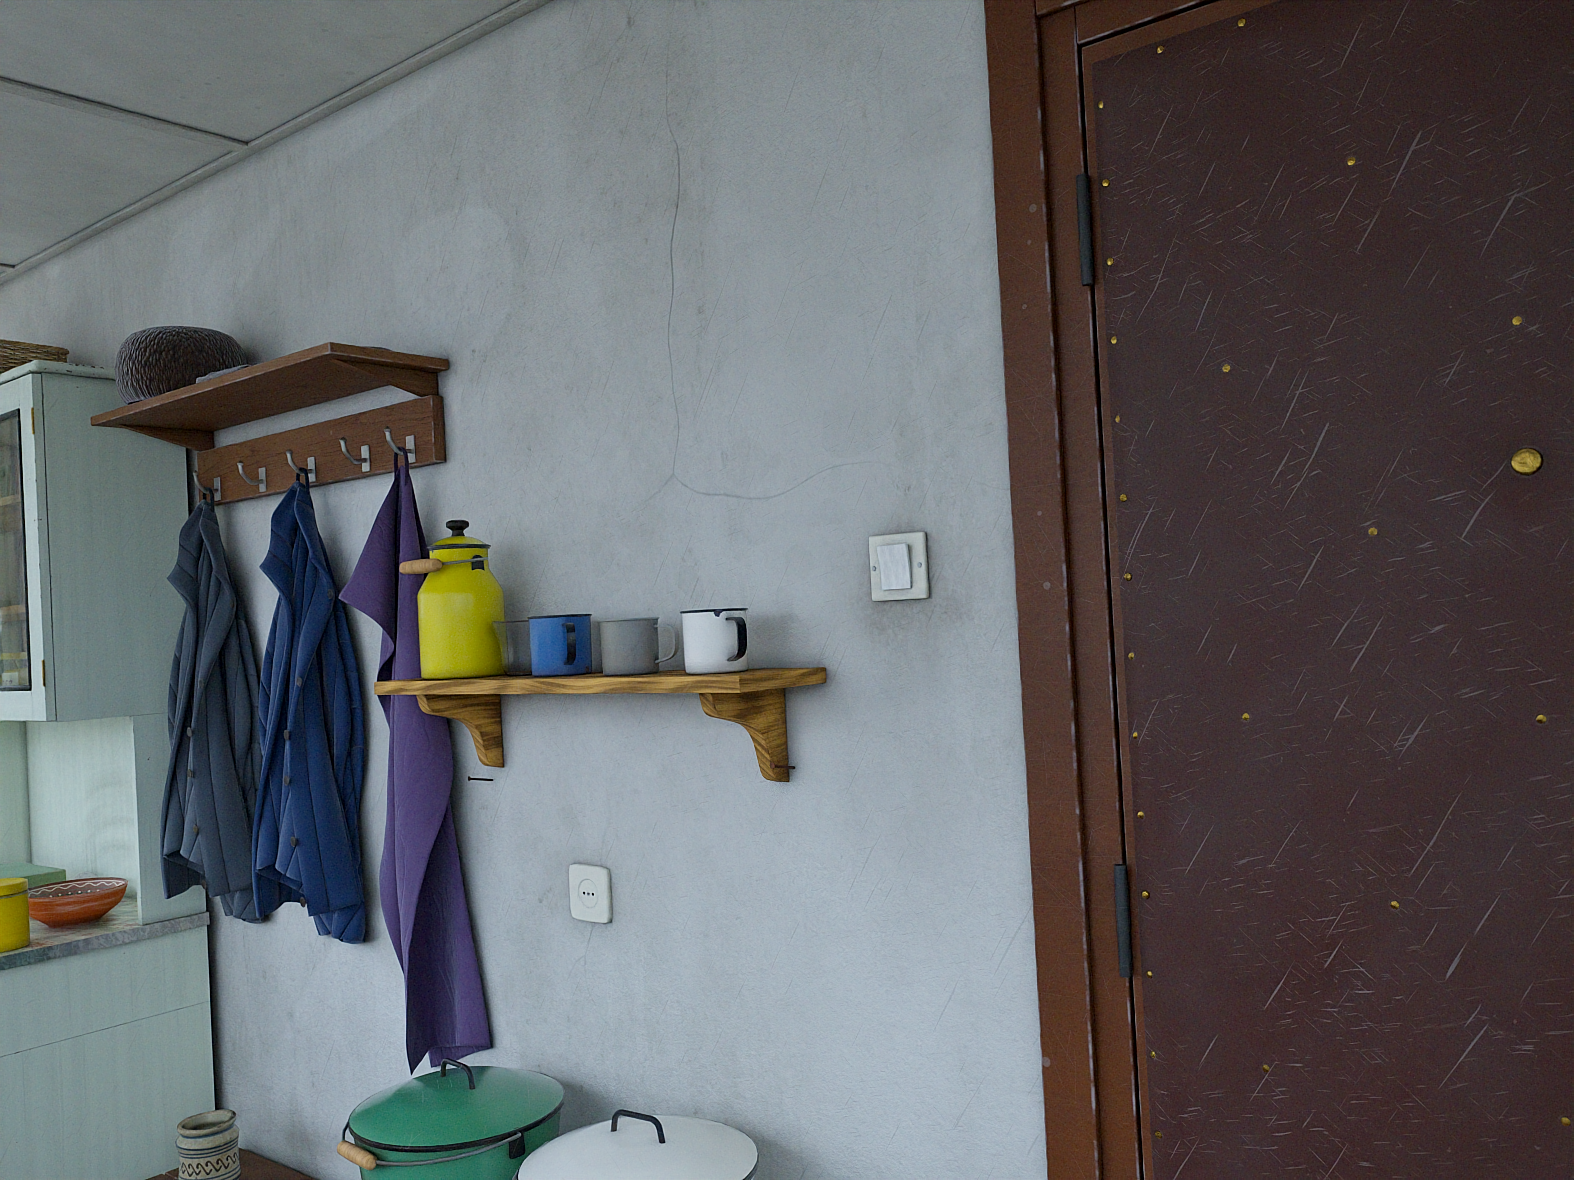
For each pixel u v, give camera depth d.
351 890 2.256
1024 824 1.483
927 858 1.566
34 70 2.121
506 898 2.071
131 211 2.797
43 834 3.125
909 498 1.572
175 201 2.707
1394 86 1.215
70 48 2.051
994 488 1.498
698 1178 1.520
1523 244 1.149
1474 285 1.176
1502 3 1.155
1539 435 1.149
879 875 1.612
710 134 1.763
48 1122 2.393
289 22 2.002
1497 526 1.164
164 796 2.491
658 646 1.750
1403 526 1.217
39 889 2.631
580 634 1.826
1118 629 1.409
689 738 1.811
